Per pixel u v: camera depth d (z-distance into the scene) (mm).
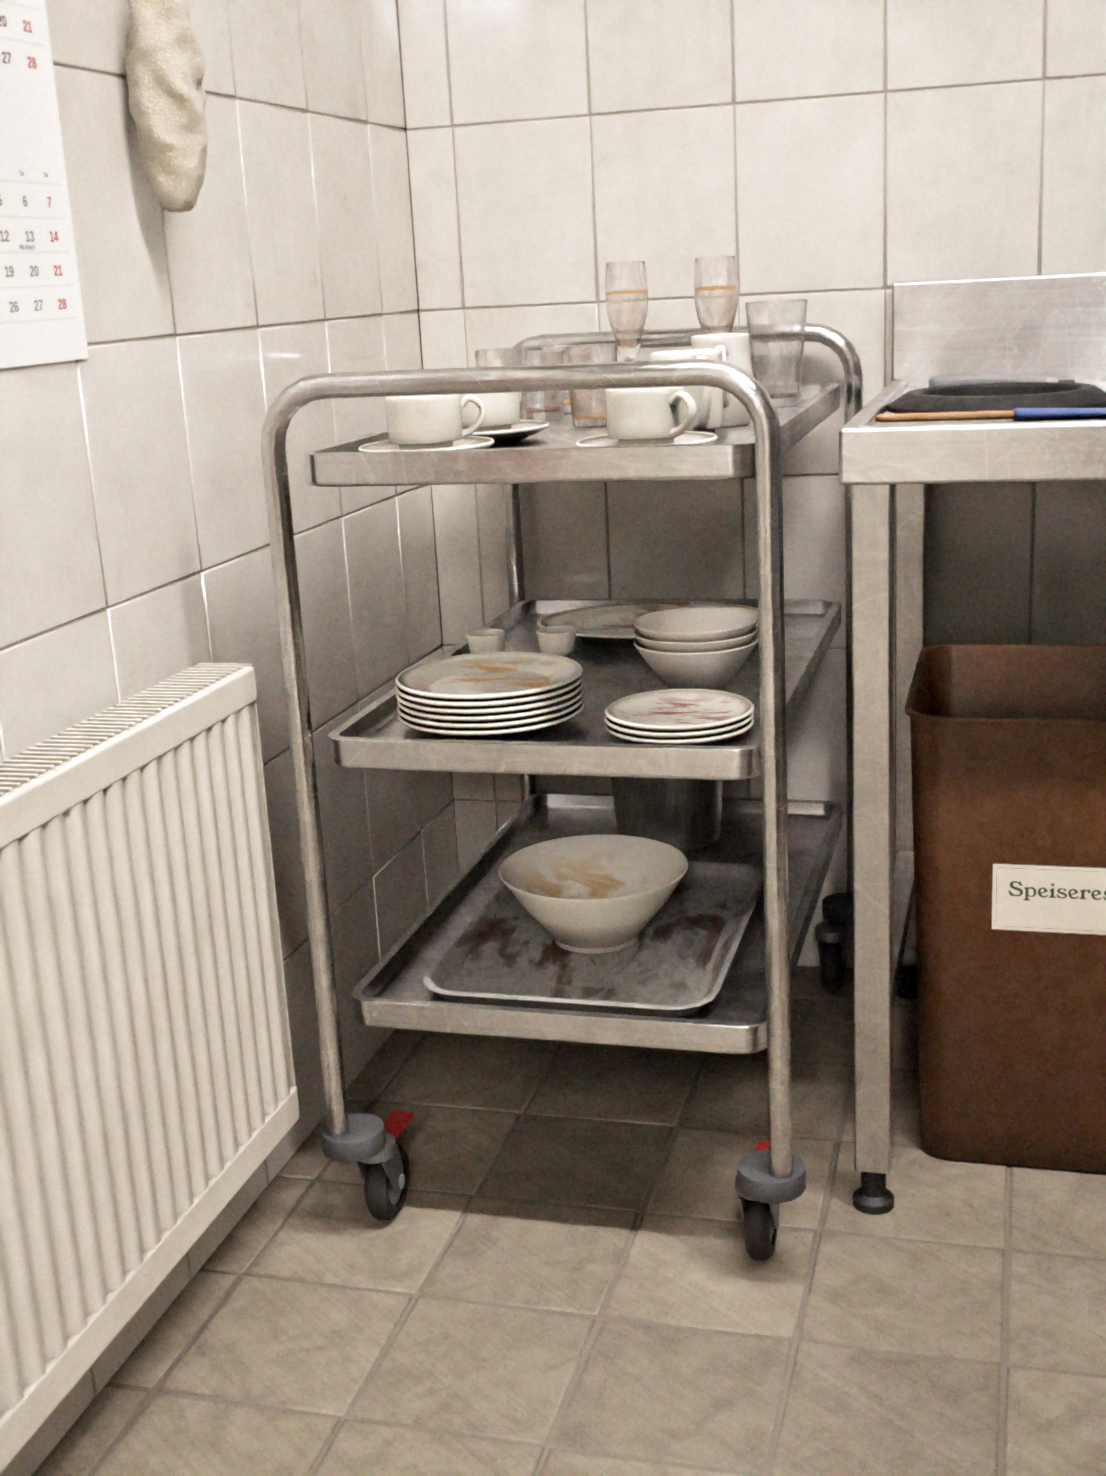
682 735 1713
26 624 1522
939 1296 1762
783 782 1635
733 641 1917
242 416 1932
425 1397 1647
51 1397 1412
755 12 2247
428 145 2410
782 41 2248
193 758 1642
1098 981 1905
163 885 1581
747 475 1596
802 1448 1548
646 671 2098
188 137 1658
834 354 2340
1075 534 2320
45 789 1383
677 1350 1699
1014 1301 1749
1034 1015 1937
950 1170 2002
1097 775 1836
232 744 1712
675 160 2326
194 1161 1657
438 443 1745
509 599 2509
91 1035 1462
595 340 2365
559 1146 2107
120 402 1671
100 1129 1480
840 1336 1705
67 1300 1441
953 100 2212
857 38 2222
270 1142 1818
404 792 2468
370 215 2291
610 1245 1886
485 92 2369
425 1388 1661
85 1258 1467
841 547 2410
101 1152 1483
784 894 1666
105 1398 1672
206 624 1858
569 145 2358
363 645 2301
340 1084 1867
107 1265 1505
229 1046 1729
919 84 2217
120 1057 1520
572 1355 1699
